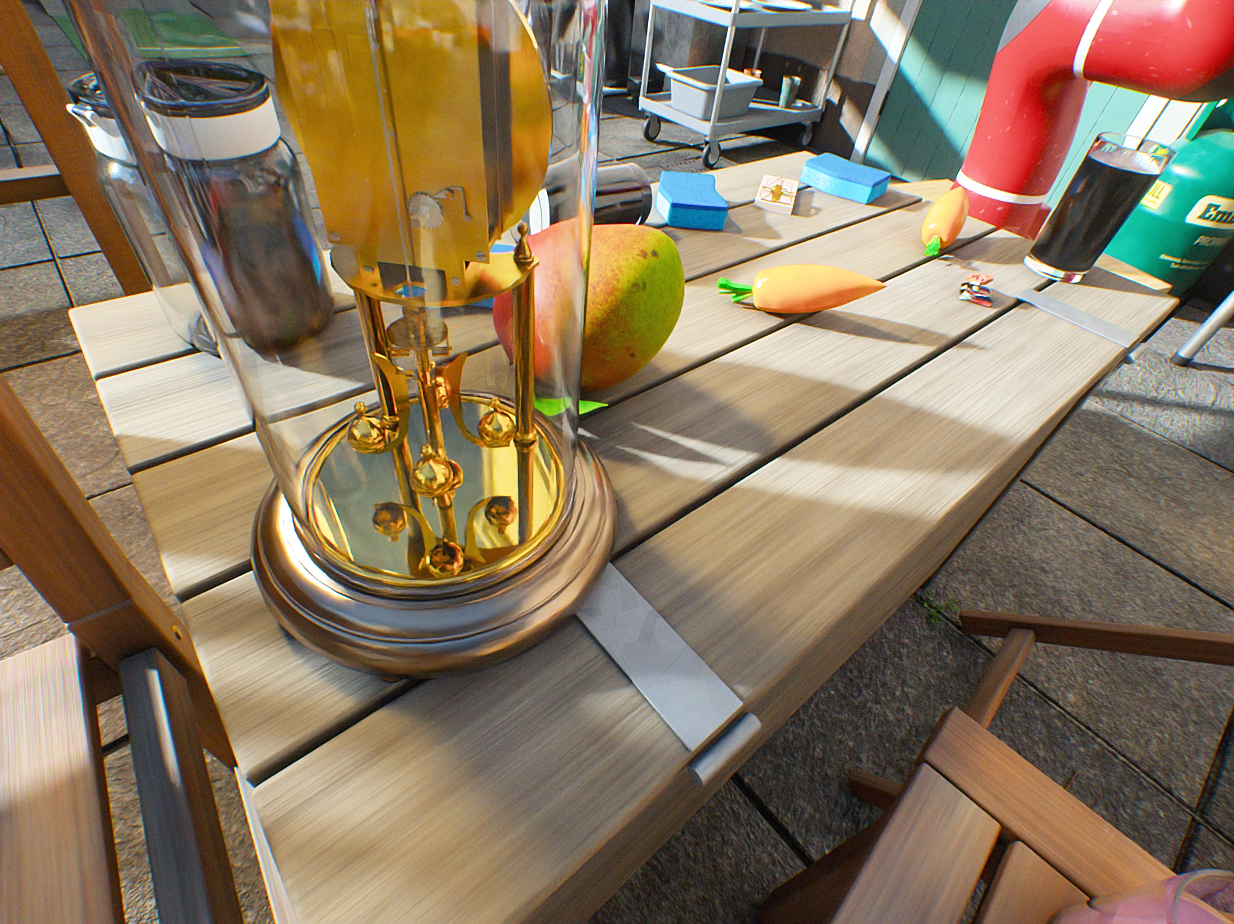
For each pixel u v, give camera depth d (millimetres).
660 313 355
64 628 821
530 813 235
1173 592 1062
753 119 2416
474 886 216
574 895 391
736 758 594
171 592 875
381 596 258
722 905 668
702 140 2733
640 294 345
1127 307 621
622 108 2990
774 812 742
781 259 623
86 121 319
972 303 593
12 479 327
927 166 2482
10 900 302
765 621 308
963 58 2241
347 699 259
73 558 361
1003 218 930
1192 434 1422
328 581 260
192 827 346
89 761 350
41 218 1631
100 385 386
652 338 364
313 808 229
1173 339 1766
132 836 661
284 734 247
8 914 298
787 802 751
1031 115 843
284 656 270
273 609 266
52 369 1196
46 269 1451
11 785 337
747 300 552
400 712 257
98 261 1500
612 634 292
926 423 443
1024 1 769
